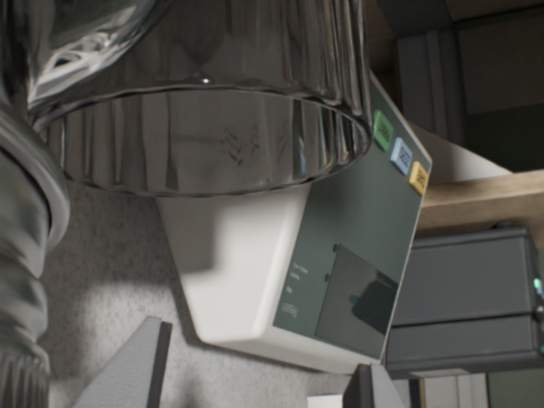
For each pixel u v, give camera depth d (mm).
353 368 648
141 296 551
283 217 473
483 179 804
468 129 2165
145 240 566
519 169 2096
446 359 853
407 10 2184
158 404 132
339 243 542
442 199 812
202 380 616
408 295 880
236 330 466
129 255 544
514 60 2162
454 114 2234
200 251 484
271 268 469
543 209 842
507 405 1979
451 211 835
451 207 821
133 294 542
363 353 635
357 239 573
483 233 871
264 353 529
